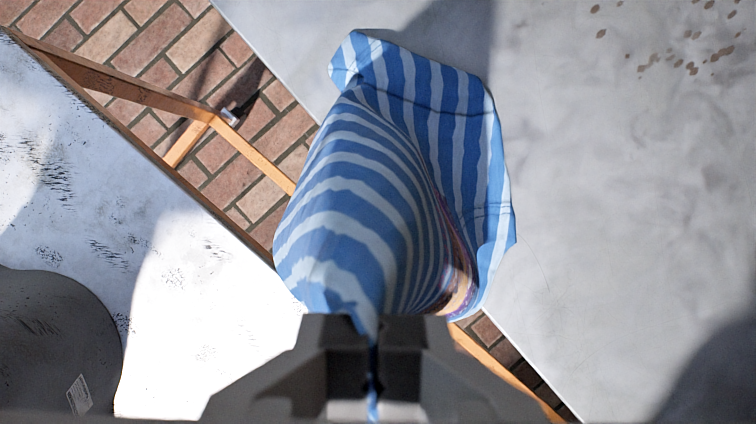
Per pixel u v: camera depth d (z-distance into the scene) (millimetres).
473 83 325
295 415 97
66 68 522
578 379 344
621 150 334
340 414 107
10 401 334
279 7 332
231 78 1189
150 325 449
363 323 110
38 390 361
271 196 1205
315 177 234
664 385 343
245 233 475
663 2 327
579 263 339
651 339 342
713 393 343
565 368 344
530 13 329
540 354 343
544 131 334
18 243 447
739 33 327
